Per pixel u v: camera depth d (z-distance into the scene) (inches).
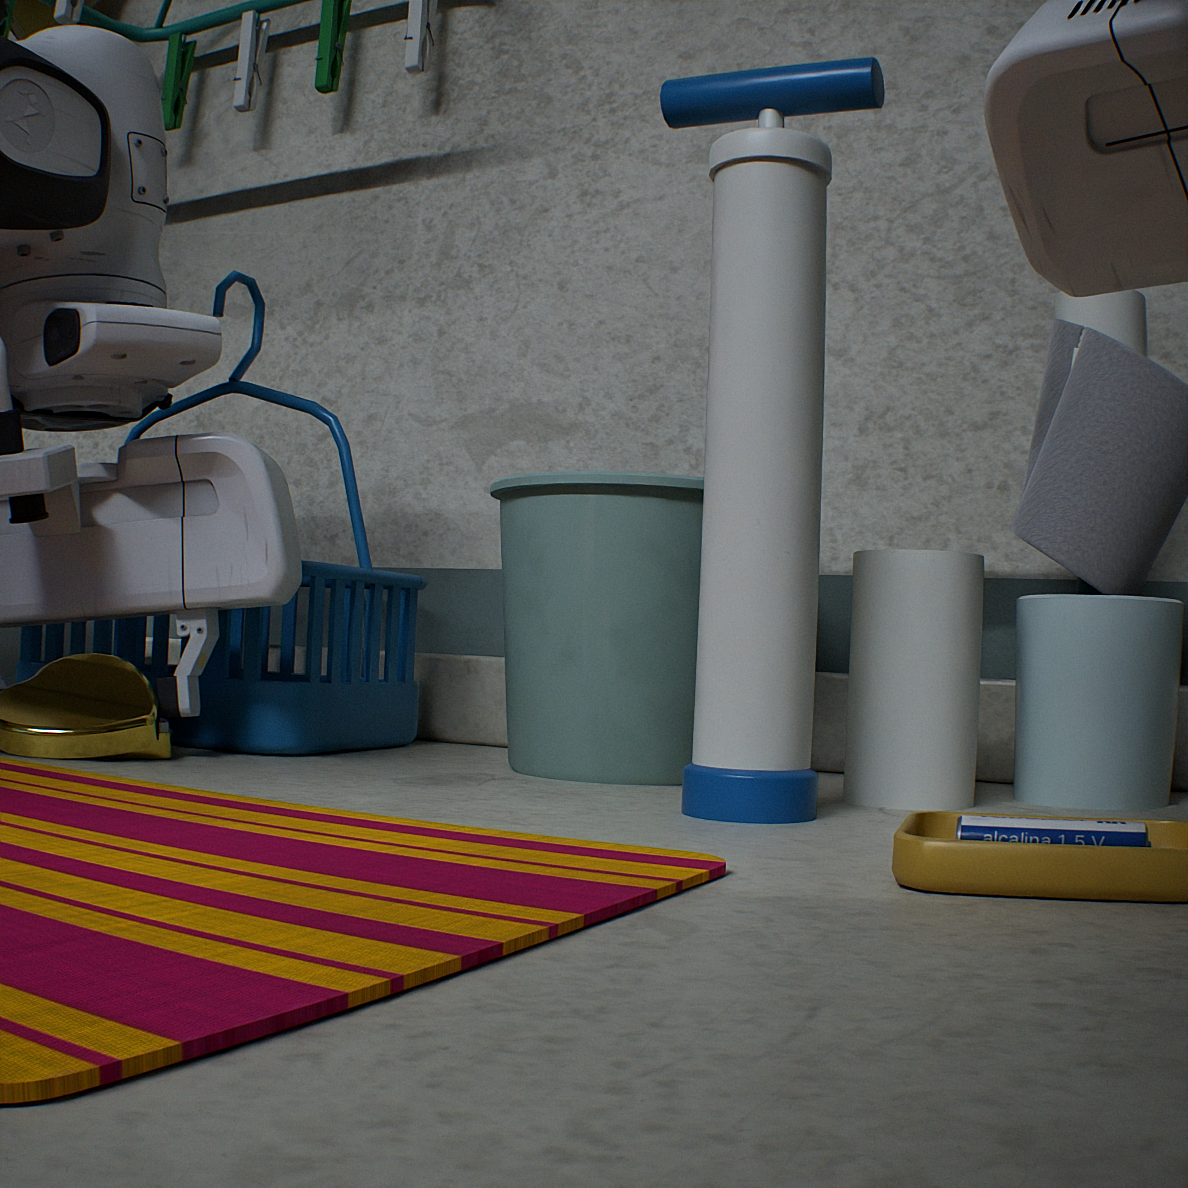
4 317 21.33
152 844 12.42
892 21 27.16
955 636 20.06
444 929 9.64
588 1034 7.52
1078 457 20.34
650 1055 7.15
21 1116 5.29
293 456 33.15
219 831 13.63
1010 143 12.11
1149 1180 5.13
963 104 26.43
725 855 14.82
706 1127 5.99
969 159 26.33
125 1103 5.67
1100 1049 7.20
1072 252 12.74
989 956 9.79
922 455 26.48
